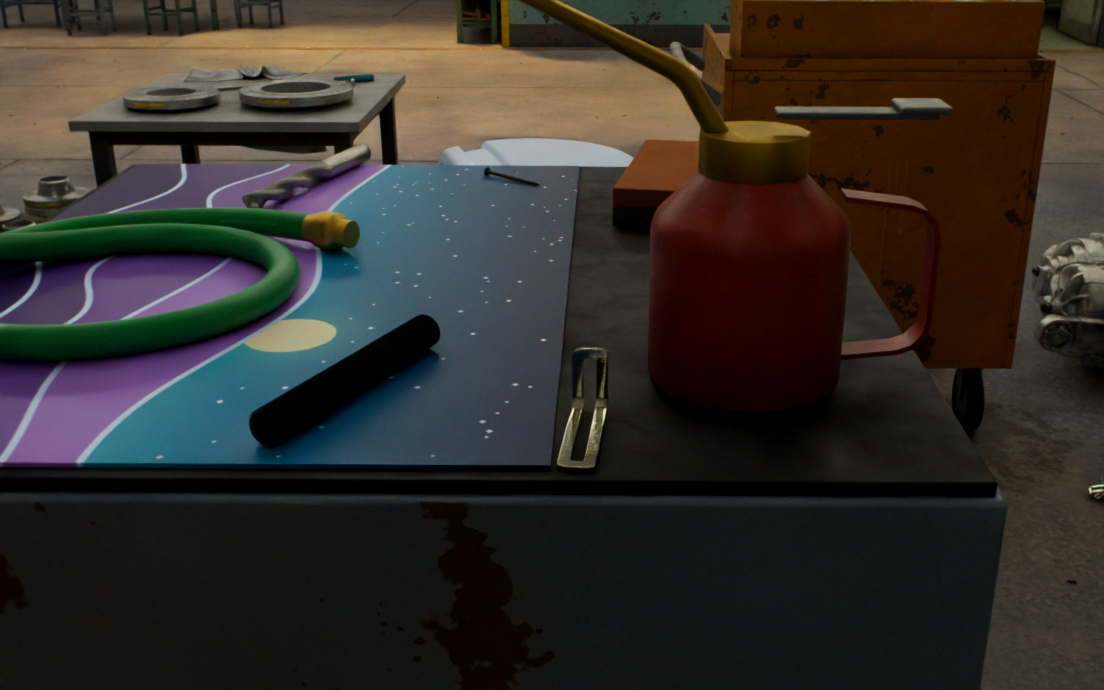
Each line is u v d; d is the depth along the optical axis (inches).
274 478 17.84
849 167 91.98
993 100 89.99
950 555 18.05
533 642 18.69
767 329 19.14
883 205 19.77
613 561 18.13
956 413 103.57
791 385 19.62
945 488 17.80
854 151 91.52
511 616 18.51
